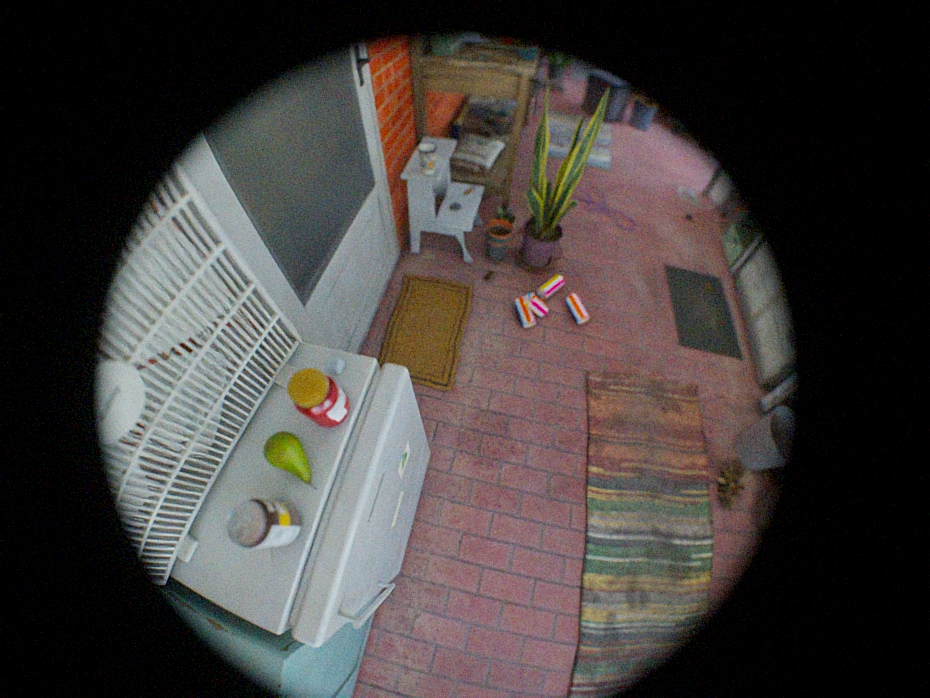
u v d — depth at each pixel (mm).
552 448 1353
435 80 1328
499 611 1096
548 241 1613
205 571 430
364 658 1026
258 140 647
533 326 1616
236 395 530
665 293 1710
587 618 1065
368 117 1088
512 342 1577
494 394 1459
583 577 1128
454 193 1700
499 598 1113
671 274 1769
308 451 512
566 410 1423
